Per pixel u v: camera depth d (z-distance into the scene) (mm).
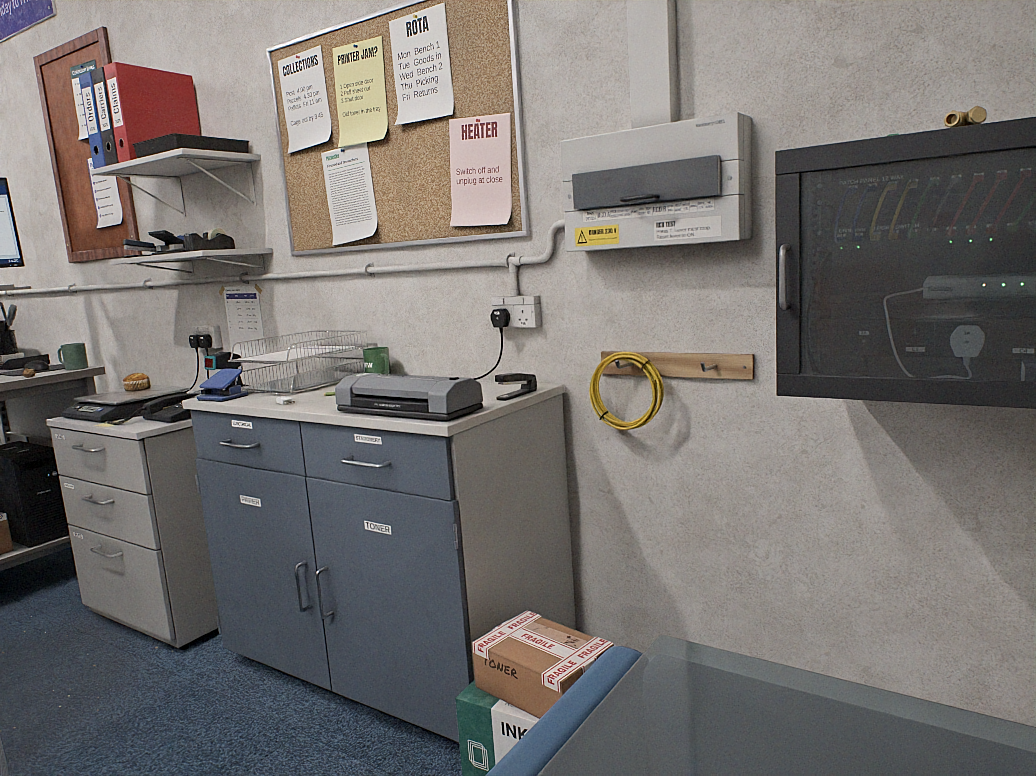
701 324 1789
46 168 3403
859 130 1523
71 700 2192
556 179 1937
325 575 1956
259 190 2603
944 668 1624
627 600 2056
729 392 1781
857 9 1485
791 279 1255
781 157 1228
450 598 1710
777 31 1575
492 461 1765
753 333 1723
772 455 1751
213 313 2889
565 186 1816
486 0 1941
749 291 1710
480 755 1607
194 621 2440
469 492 1695
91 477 2472
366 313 2419
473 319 2176
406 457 1709
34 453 2873
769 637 1841
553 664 1520
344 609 1938
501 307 2073
